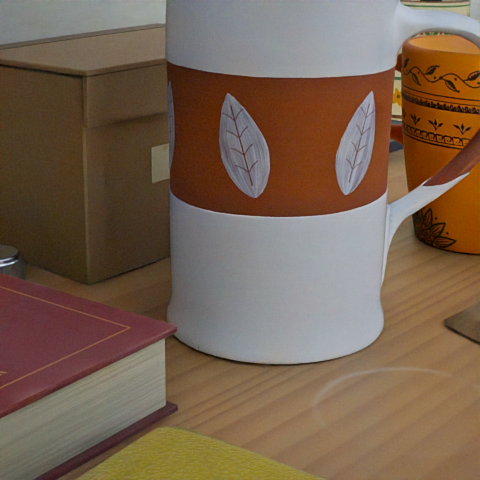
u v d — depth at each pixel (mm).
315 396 357
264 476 288
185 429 316
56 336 327
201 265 380
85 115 427
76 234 450
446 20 375
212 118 360
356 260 379
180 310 398
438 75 469
